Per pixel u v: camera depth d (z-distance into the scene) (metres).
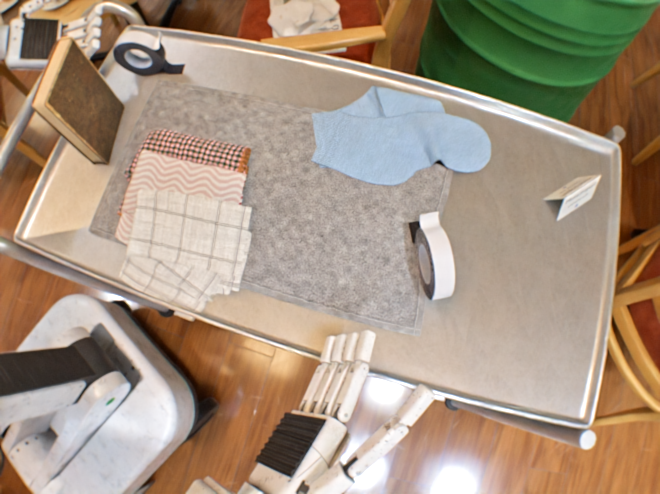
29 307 1.398
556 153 0.595
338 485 0.271
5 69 1.407
